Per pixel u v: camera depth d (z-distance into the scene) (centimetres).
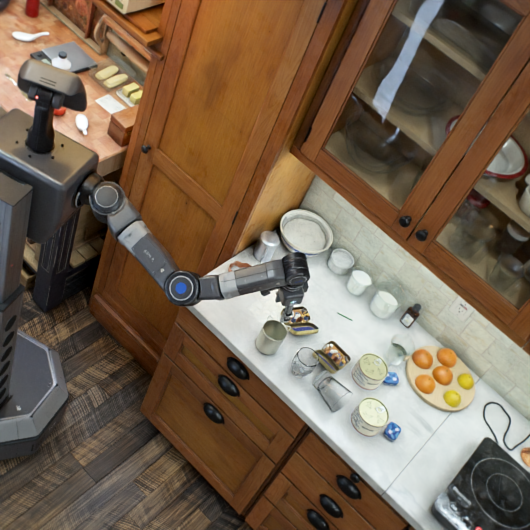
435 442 247.1
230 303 257.2
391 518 237.4
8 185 202.4
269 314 259.4
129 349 339.8
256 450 269.2
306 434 250.0
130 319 332.2
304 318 261.5
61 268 323.0
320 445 244.5
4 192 200.5
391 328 273.2
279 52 219.1
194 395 279.6
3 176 203.9
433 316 272.8
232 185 254.4
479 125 194.5
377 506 239.3
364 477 233.2
